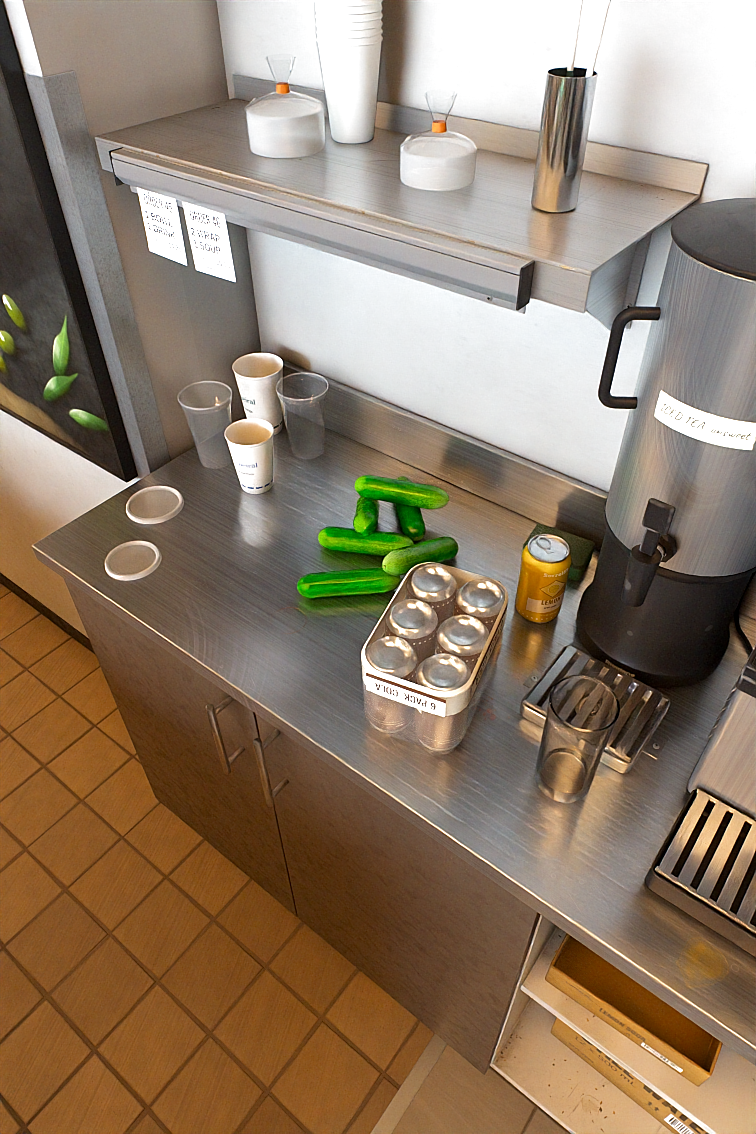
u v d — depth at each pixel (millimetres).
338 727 953
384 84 991
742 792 809
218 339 1353
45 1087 1451
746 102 761
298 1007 1550
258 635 1064
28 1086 1453
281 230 869
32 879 1743
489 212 792
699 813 820
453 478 1299
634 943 766
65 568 1163
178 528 1229
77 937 1649
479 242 737
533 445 1172
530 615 1060
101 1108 1427
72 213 1061
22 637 2270
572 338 1028
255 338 1426
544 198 783
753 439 726
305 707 975
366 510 1142
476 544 1199
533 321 1051
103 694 2118
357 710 972
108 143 992
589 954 1143
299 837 1266
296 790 1147
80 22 948
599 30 686
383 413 1317
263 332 1419
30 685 2142
